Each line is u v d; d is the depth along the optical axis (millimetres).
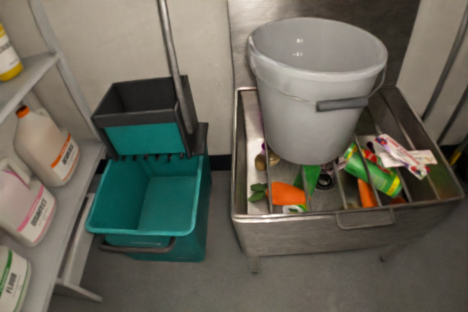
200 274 868
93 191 1134
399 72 781
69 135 816
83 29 691
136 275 866
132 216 887
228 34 734
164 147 749
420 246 869
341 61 590
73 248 713
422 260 830
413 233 621
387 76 794
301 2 633
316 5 638
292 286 824
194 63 803
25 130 643
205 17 694
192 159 1003
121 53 763
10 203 535
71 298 792
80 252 749
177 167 1035
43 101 881
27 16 631
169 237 643
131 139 724
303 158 571
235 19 671
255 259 751
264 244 617
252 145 962
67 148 793
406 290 766
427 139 646
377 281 803
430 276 784
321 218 513
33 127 657
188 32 726
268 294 810
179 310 781
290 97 432
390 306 738
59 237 654
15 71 566
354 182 824
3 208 514
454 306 693
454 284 746
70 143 814
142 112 640
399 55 735
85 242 785
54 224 683
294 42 596
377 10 636
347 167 767
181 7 669
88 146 910
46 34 597
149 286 838
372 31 684
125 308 781
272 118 531
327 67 623
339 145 552
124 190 854
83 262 756
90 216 652
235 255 913
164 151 762
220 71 827
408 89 865
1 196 513
